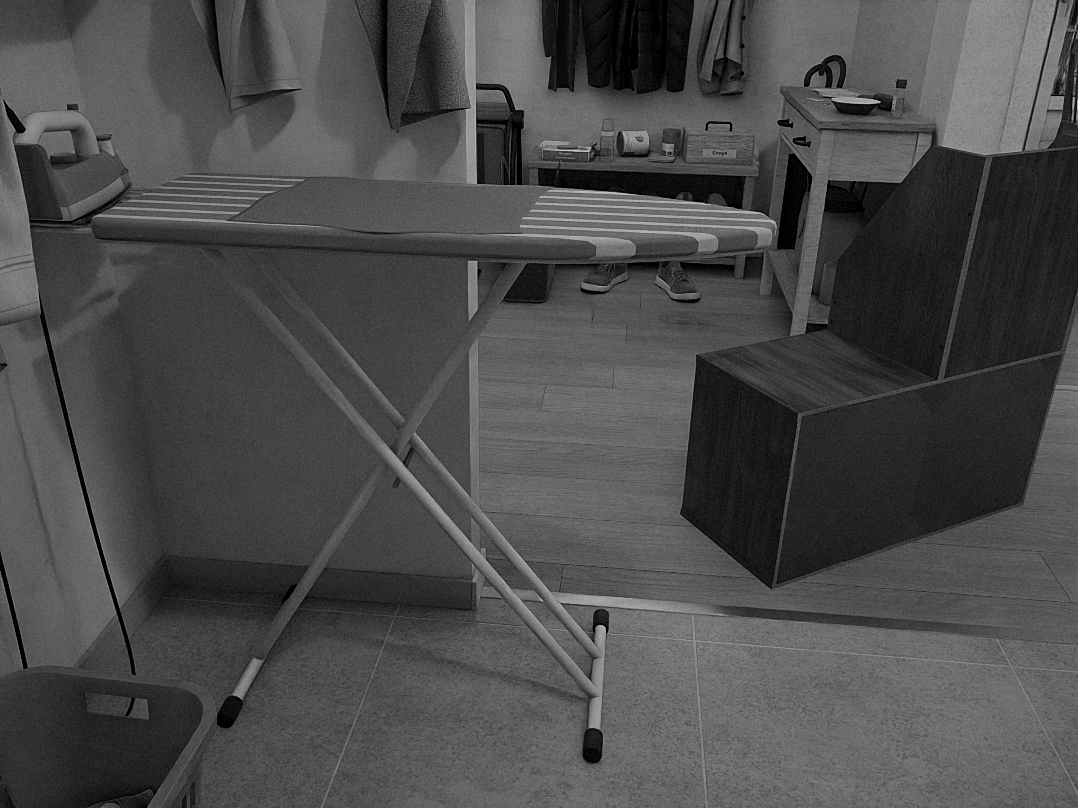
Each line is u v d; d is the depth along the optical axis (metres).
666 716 1.659
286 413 1.783
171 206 1.343
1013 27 2.541
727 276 4.010
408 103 1.496
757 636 1.861
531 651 1.808
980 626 1.898
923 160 1.916
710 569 2.064
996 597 1.991
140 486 1.845
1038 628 1.900
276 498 1.868
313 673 1.742
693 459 2.178
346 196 1.417
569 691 1.711
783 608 1.944
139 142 1.591
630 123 4.100
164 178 1.613
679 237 1.251
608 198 1.440
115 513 1.758
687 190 4.196
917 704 1.697
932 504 2.155
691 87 4.012
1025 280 1.992
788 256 3.623
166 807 1.185
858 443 1.945
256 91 1.513
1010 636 1.871
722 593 1.986
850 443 1.933
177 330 1.733
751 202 3.837
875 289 2.092
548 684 1.727
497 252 1.230
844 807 1.486
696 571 2.056
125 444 1.779
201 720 1.304
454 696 1.694
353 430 1.784
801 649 1.830
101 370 1.681
